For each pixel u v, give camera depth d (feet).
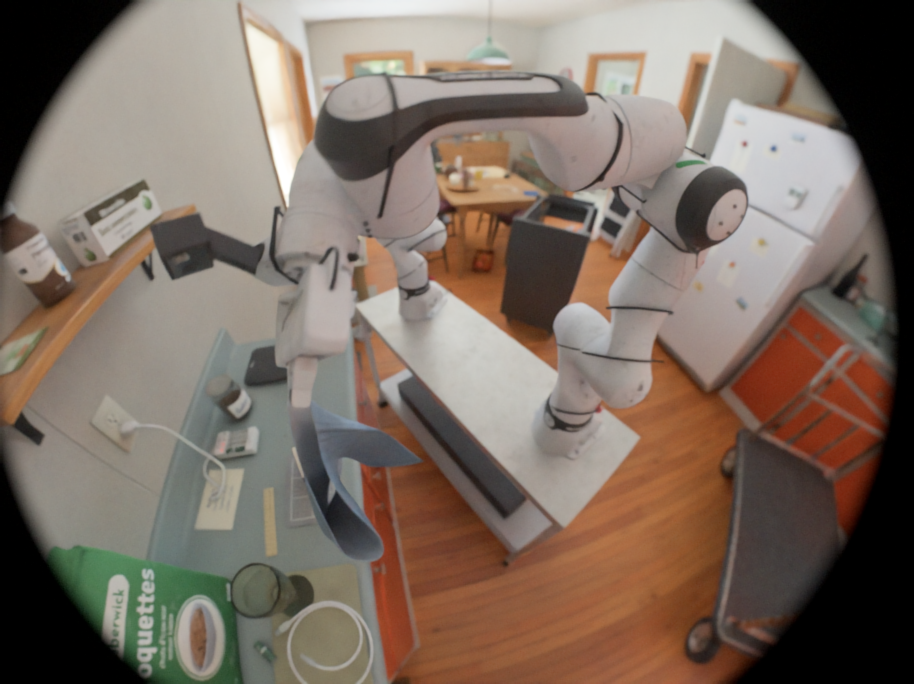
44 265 0.868
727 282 4.729
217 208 3.123
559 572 3.617
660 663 2.536
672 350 6.559
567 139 0.832
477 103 0.698
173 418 1.997
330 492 2.025
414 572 3.708
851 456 2.971
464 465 3.942
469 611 3.311
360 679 1.184
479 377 3.144
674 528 3.867
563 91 0.734
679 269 1.315
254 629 1.327
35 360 0.692
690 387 5.941
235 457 2.190
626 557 3.661
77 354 1.219
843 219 2.816
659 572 3.427
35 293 0.872
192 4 2.137
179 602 1.001
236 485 2.013
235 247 0.847
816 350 3.649
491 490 3.619
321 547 1.745
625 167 0.942
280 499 1.969
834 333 3.304
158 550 1.407
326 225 0.936
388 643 1.658
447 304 4.081
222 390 2.218
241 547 1.690
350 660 1.249
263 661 1.200
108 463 1.292
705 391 5.832
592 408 2.063
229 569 1.571
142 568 0.921
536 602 3.348
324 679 1.166
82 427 1.170
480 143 13.262
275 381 2.798
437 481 4.713
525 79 0.734
